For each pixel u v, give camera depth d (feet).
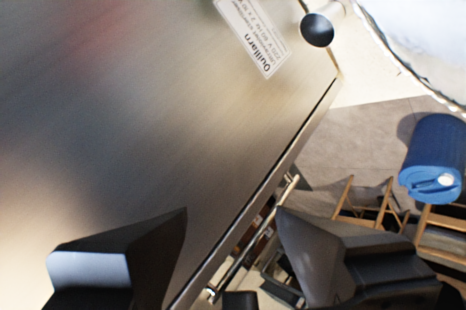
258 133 0.933
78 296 0.262
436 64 0.433
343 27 1.112
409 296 0.239
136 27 0.688
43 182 0.554
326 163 7.001
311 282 0.359
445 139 3.606
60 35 0.577
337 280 0.286
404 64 0.416
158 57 0.726
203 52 0.812
